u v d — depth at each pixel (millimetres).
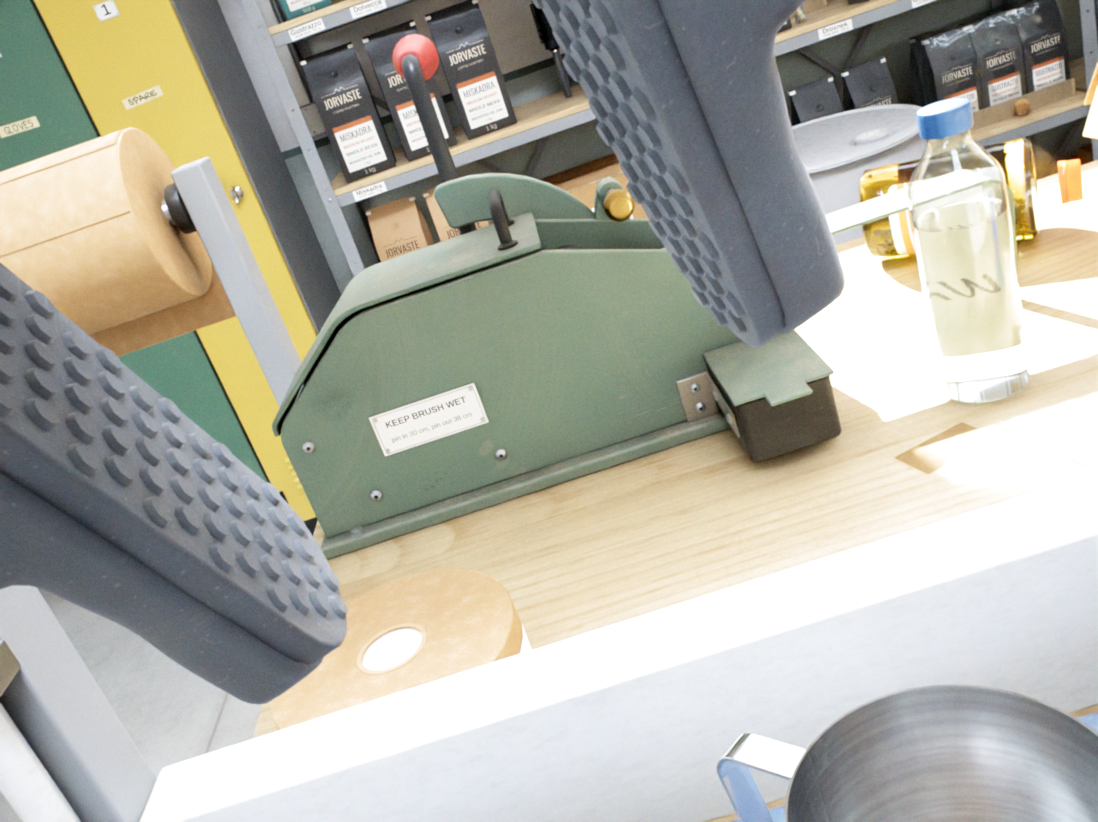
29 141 2406
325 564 116
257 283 955
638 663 408
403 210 2608
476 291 757
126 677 2599
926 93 2642
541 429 806
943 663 413
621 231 861
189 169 900
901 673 413
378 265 857
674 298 771
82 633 2910
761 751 305
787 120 85
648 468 787
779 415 700
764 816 329
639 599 636
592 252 752
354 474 810
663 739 418
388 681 522
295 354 1005
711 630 412
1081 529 395
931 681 416
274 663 98
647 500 744
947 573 398
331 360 770
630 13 73
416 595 590
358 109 2457
